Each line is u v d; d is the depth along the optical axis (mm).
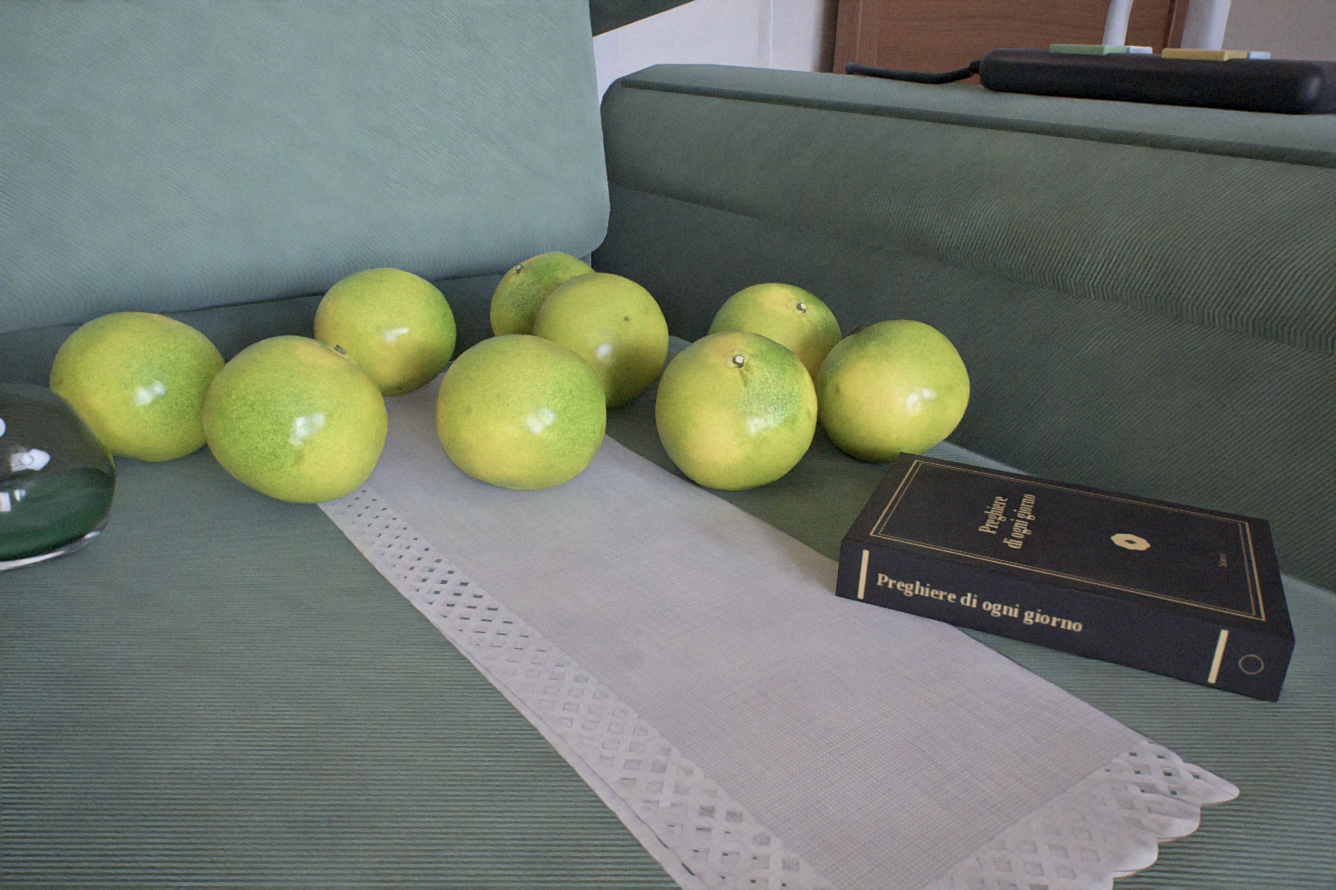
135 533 406
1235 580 352
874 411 459
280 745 292
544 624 350
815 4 1699
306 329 667
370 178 625
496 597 365
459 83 651
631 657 334
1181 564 361
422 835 262
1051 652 349
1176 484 489
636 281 801
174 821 263
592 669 327
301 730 298
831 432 482
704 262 731
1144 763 294
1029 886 249
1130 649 338
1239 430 461
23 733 293
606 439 510
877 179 581
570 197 707
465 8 648
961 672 333
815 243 645
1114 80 509
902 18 1699
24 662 325
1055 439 536
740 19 1619
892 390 456
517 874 251
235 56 573
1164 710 321
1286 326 434
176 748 289
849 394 464
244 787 276
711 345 446
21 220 523
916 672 332
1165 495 494
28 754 285
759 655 338
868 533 373
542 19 680
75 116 532
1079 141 494
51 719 299
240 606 359
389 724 302
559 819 268
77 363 430
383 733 298
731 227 703
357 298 513
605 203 731
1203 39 1199
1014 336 543
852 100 607
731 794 276
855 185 595
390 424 517
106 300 558
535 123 685
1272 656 321
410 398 552
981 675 332
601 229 734
